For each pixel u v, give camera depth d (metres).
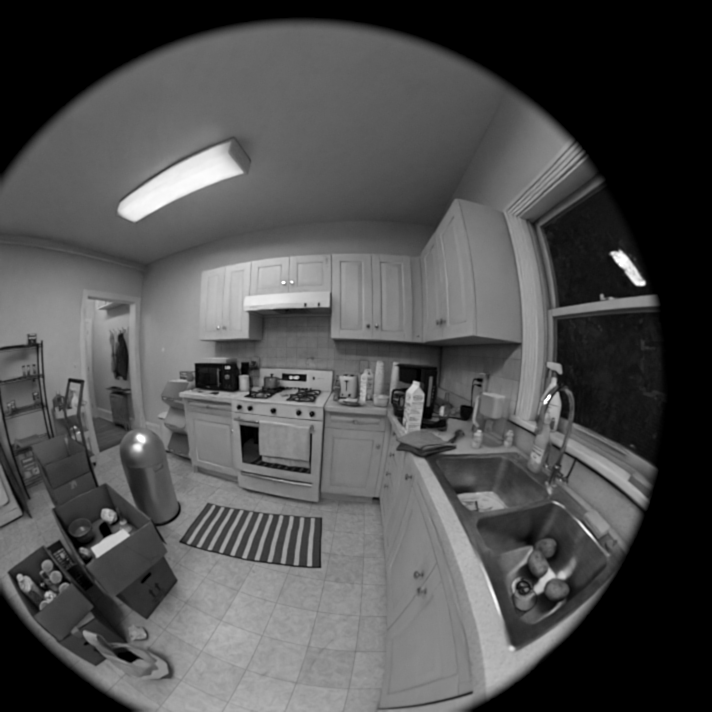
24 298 0.877
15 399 0.909
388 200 1.433
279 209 1.722
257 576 0.980
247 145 0.850
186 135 0.628
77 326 1.712
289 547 1.241
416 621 0.363
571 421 0.329
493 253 0.689
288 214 1.818
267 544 1.257
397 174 1.064
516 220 0.525
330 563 1.102
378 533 1.345
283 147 0.901
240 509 1.614
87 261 1.613
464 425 1.088
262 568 1.047
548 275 0.498
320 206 1.663
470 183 0.789
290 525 1.467
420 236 1.737
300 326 2.175
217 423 1.915
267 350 2.295
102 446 2.268
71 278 1.460
